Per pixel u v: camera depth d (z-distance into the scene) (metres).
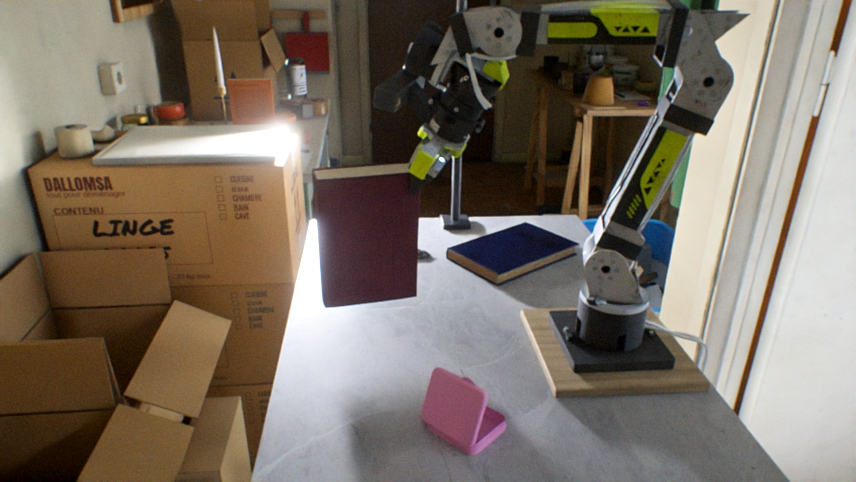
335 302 0.964
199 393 1.230
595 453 0.729
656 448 0.738
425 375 0.863
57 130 1.412
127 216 1.429
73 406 1.101
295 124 2.345
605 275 0.838
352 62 4.136
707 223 1.372
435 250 1.235
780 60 1.142
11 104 1.341
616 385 0.824
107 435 1.042
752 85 1.179
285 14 3.392
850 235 1.251
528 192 3.944
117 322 1.455
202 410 1.505
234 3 2.190
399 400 0.813
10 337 1.261
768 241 1.302
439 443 0.741
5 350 1.053
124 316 1.450
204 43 2.263
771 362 1.377
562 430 0.764
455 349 0.921
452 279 1.123
